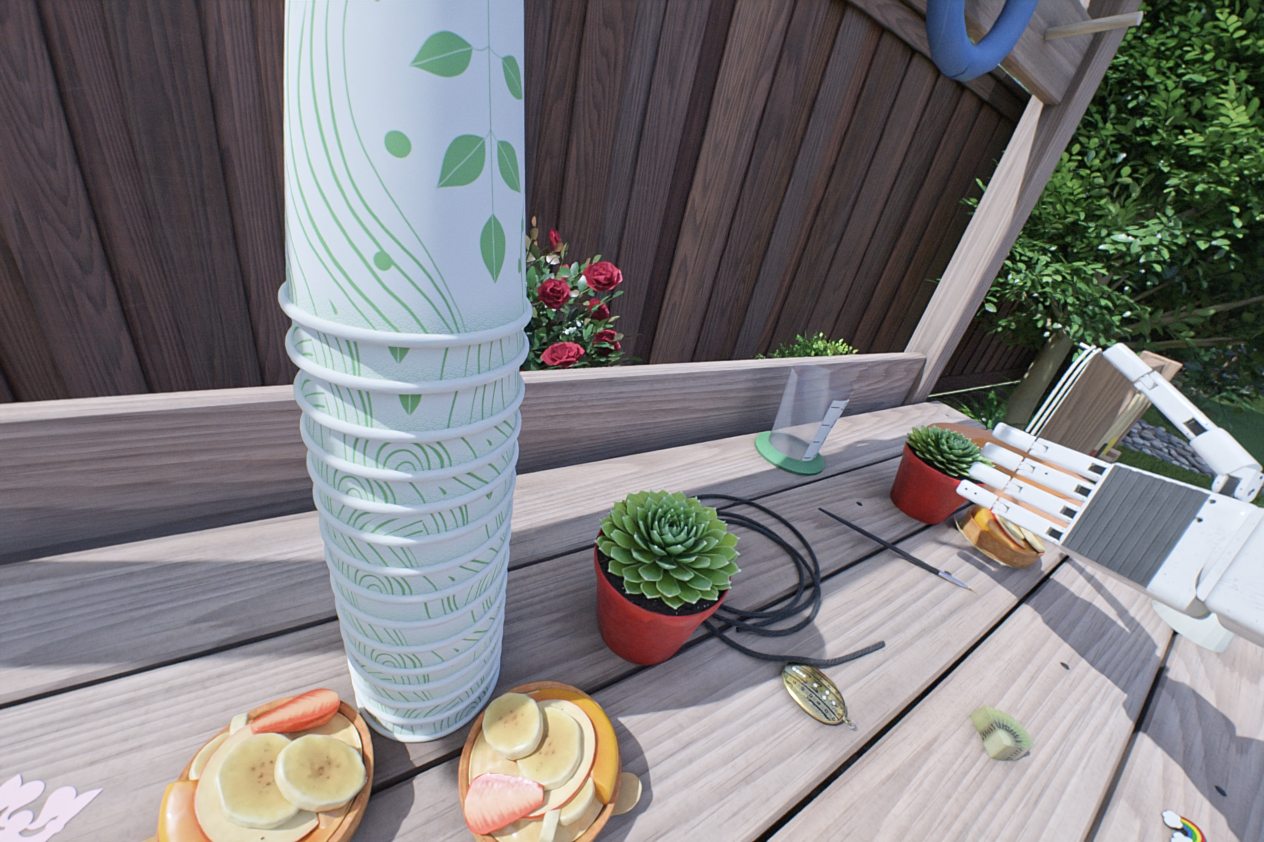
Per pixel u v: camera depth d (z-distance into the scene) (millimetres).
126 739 202
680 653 310
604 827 217
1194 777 297
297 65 102
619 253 1518
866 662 332
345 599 186
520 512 393
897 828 241
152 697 219
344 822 183
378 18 95
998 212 711
